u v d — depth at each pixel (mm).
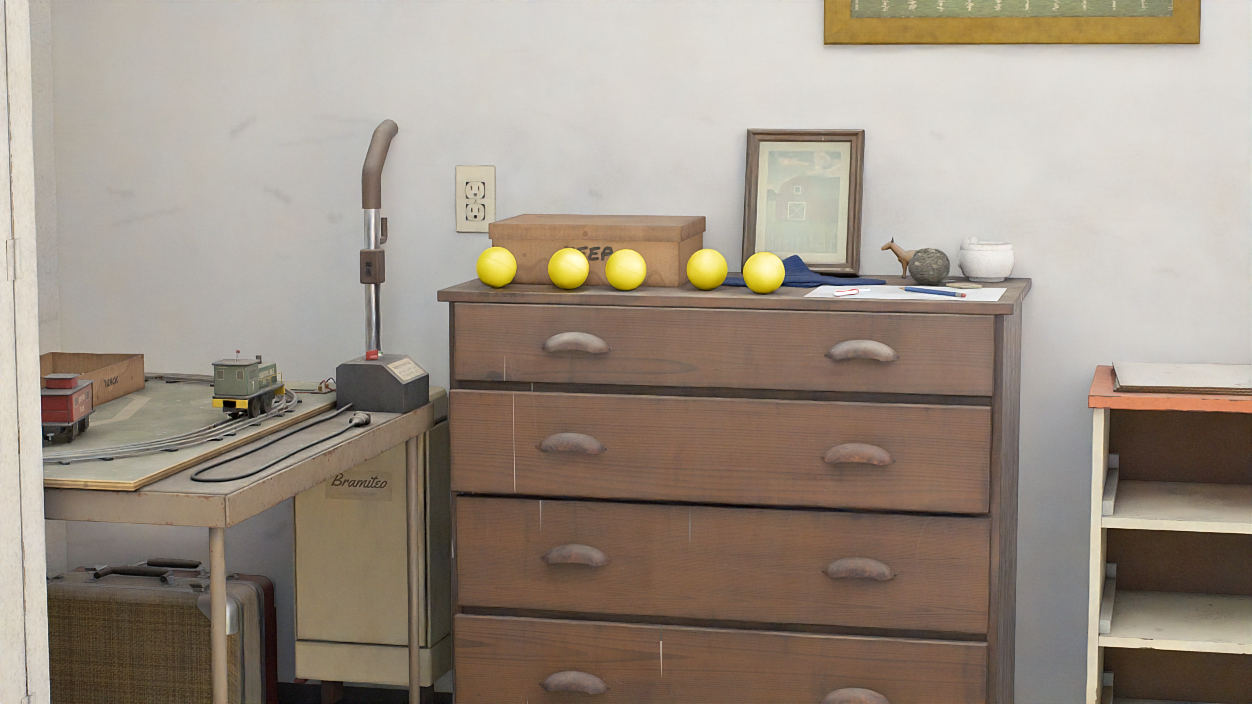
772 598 3738
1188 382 3707
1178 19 3901
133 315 4407
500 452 3780
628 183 4164
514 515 3819
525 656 3827
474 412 3782
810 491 3673
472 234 4239
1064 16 3947
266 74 4291
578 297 3753
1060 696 4099
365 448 3537
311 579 4138
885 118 4048
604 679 3802
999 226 4026
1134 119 3955
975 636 3689
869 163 4064
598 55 4148
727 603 3756
